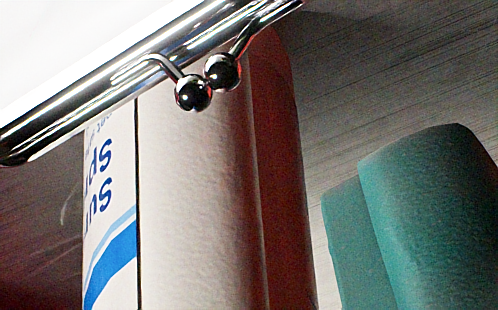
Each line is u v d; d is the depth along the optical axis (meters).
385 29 0.370
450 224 0.087
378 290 0.086
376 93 0.388
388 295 0.085
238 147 0.325
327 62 0.378
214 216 0.312
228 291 0.300
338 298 0.459
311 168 0.410
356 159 0.408
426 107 0.394
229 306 0.298
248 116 0.333
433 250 0.086
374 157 0.099
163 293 0.300
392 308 0.084
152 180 0.319
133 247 0.310
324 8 0.363
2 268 0.436
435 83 0.387
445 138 0.098
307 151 0.404
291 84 0.362
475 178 0.092
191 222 0.311
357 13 0.365
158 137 0.326
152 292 0.301
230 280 0.302
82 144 0.396
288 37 0.370
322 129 0.398
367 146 0.404
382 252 0.088
